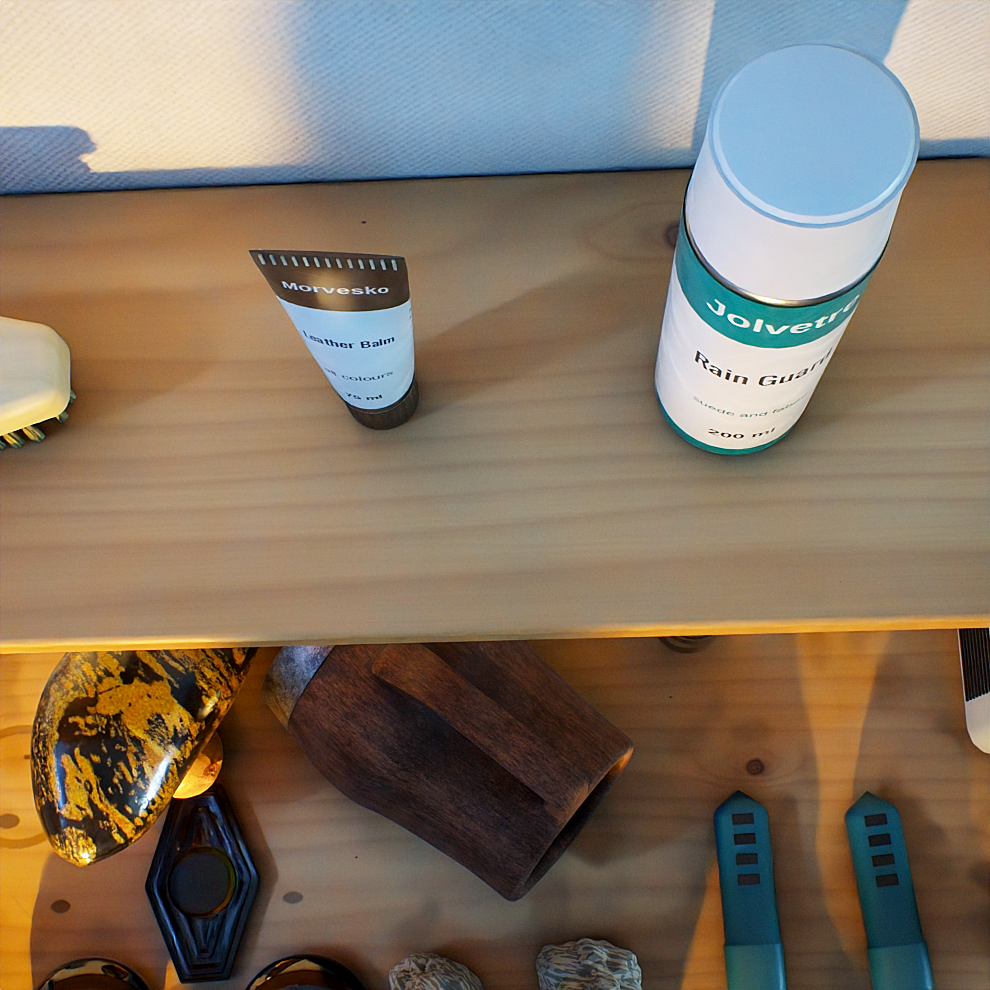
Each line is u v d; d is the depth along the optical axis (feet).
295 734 2.606
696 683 2.880
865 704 2.856
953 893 2.761
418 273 1.744
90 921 2.818
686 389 1.520
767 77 1.117
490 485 1.675
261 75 1.551
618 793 2.834
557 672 2.897
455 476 1.680
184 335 1.737
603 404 1.693
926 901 2.760
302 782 2.866
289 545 1.668
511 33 1.482
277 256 1.319
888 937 2.678
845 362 1.693
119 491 1.693
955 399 1.676
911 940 2.676
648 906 2.780
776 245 1.131
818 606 1.624
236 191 1.781
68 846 2.495
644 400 1.692
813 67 1.118
